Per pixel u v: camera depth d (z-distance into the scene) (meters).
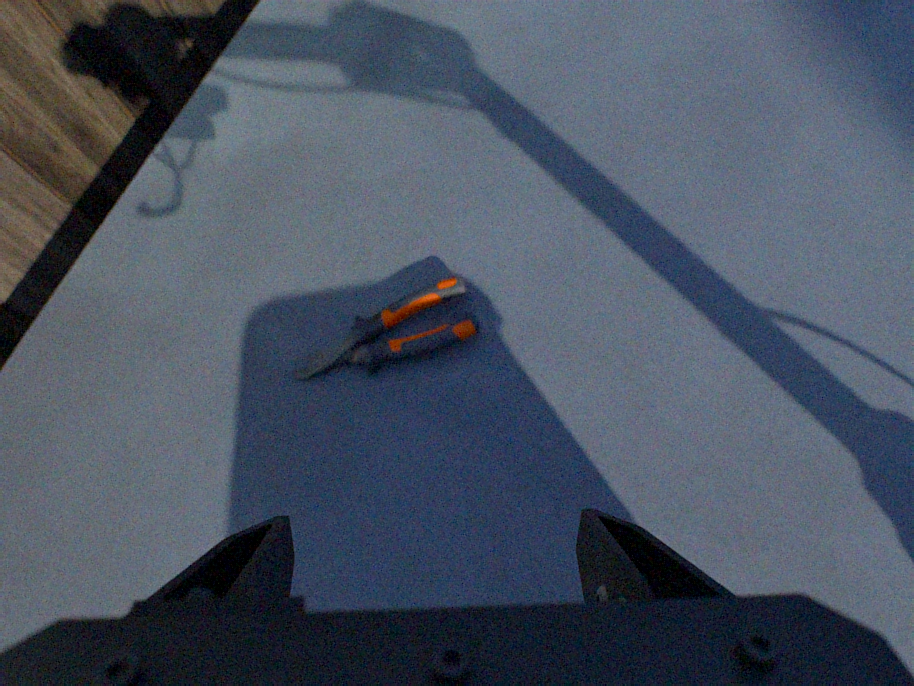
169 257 0.672
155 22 1.005
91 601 0.523
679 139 0.652
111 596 0.523
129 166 1.037
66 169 0.929
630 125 0.668
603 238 0.612
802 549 0.471
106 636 0.072
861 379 0.520
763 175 0.620
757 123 0.648
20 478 0.582
